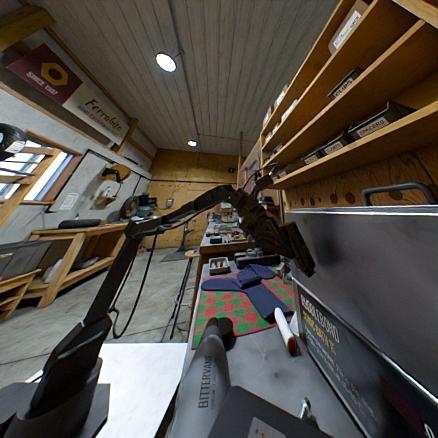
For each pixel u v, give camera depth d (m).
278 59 2.360
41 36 1.838
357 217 0.202
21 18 1.566
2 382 0.914
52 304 1.692
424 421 0.122
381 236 0.171
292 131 0.916
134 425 0.293
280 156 0.873
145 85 2.805
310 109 0.717
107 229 2.492
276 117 1.044
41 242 1.691
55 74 1.906
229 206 5.228
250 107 3.441
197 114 3.684
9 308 1.470
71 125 2.321
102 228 2.290
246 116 3.787
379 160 0.452
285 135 0.963
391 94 0.411
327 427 0.181
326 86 0.584
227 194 0.329
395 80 0.366
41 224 1.961
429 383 0.123
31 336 1.254
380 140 0.320
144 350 0.451
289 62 2.406
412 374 0.133
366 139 0.331
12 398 0.298
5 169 1.258
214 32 1.999
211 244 0.854
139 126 4.136
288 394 0.214
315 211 0.293
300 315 0.294
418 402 0.126
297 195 0.895
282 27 1.955
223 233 1.215
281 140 1.032
